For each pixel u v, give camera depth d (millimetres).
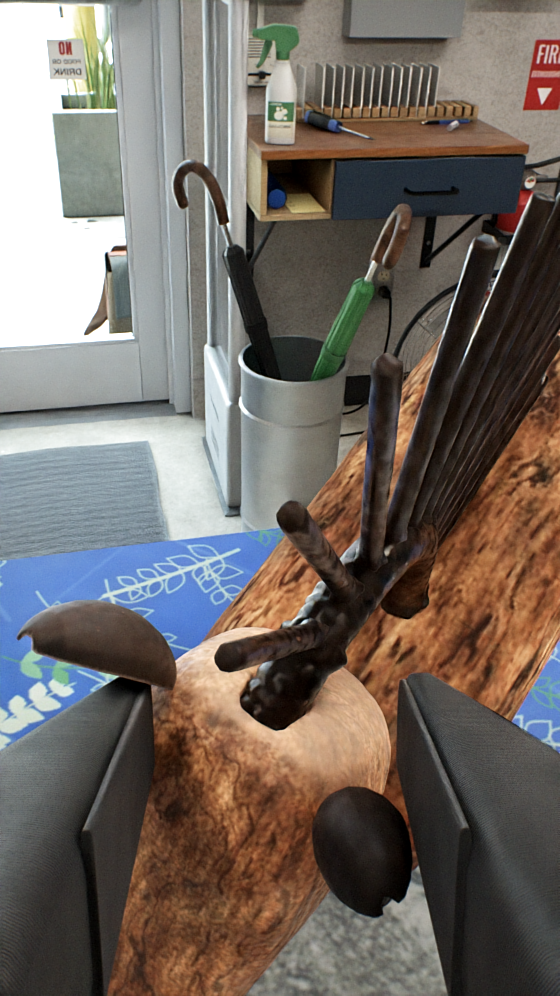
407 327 2013
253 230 2172
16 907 71
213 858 126
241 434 1792
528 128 2183
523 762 95
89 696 116
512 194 1886
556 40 2072
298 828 122
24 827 82
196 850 127
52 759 97
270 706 126
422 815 105
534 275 130
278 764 123
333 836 105
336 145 1776
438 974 342
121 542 1959
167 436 2370
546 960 66
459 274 2379
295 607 191
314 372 1658
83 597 522
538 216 111
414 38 1999
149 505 2079
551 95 2146
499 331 123
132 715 112
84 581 534
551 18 2041
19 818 84
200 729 127
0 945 67
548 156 2238
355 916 360
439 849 94
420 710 114
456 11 1928
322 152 1748
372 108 1970
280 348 1804
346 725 132
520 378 174
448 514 176
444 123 1977
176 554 559
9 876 75
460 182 1843
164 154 2093
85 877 85
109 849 92
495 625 187
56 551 1929
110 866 93
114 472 2197
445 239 2309
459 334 107
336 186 1788
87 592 525
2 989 64
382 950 349
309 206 1873
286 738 125
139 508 2068
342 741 129
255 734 125
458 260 2353
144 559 553
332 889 105
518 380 163
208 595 526
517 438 210
